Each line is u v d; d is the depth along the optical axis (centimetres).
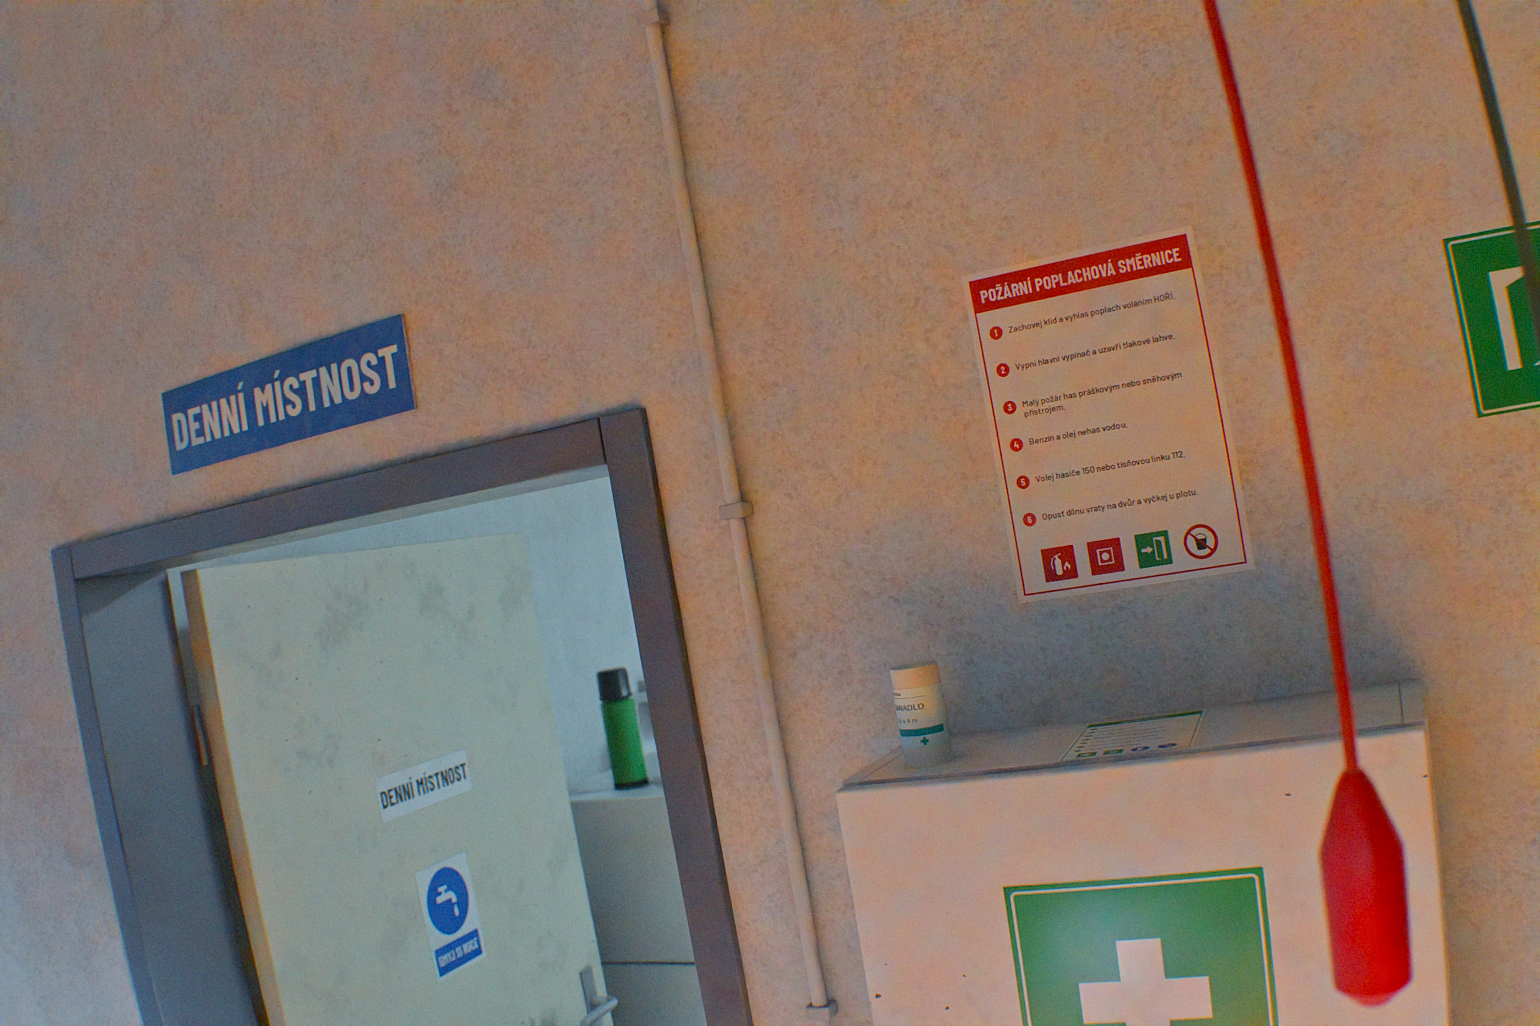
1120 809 97.5
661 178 132.7
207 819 189.2
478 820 241.6
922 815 104.4
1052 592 117.9
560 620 324.7
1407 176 102.4
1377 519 105.4
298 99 153.6
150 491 168.4
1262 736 95.6
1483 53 41.6
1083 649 117.1
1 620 186.1
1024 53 116.0
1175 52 110.2
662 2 131.5
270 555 243.6
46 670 181.5
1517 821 101.1
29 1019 191.9
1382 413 104.7
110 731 176.4
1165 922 96.2
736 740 132.6
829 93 124.4
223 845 221.2
